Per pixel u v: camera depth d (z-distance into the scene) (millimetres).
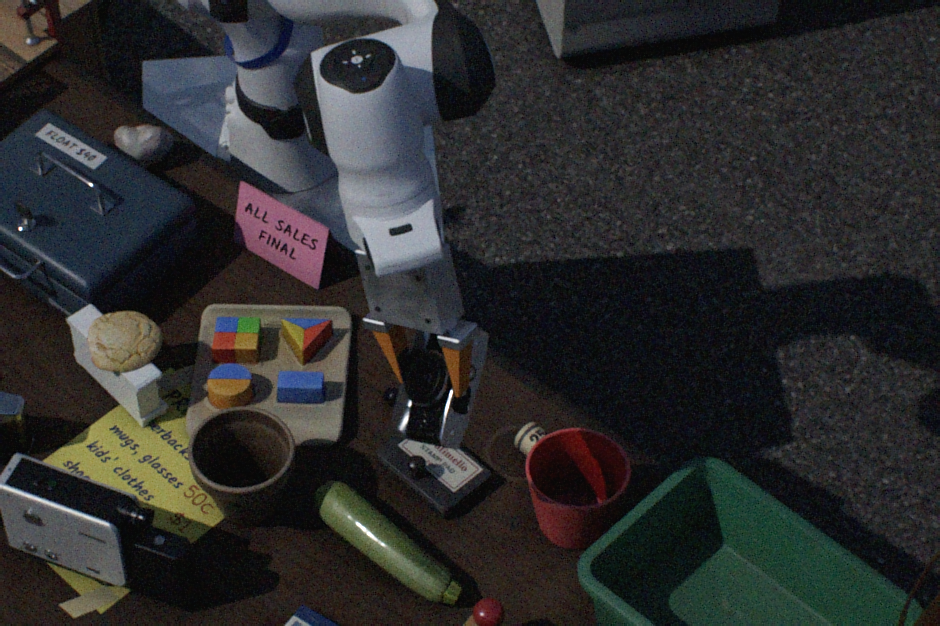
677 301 3788
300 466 2695
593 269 3837
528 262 3852
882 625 2469
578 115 4053
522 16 4210
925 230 3860
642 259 3846
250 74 3040
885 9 4184
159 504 2669
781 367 3697
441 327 2284
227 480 2668
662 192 3935
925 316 3749
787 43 4141
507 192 3949
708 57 4127
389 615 2566
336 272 2873
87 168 2873
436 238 2191
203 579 2605
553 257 3856
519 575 2591
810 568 2509
